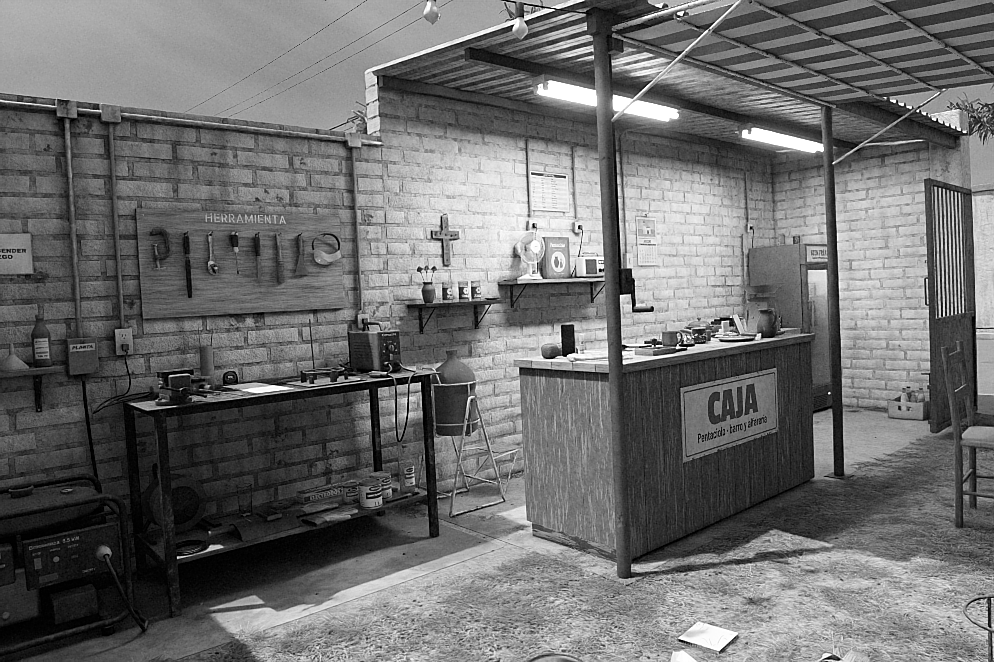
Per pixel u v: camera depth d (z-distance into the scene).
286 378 3.649
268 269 3.669
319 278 3.857
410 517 3.958
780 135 5.392
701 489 3.463
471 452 4.561
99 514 2.755
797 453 4.108
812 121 5.355
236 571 3.247
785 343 3.981
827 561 3.003
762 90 4.302
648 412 3.192
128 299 3.252
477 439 4.593
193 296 3.421
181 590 3.045
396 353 3.712
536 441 3.488
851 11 2.527
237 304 3.562
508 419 4.772
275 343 3.715
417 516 3.970
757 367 3.815
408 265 4.258
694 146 6.209
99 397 3.165
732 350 3.617
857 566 2.915
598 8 2.851
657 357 3.259
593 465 3.205
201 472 3.457
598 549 3.212
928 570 2.843
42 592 2.635
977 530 3.249
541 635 2.493
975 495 3.249
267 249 3.666
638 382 3.147
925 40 2.849
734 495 3.660
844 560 3.008
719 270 6.450
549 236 5.032
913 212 6.115
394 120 4.198
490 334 4.672
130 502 3.247
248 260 3.600
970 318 5.737
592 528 3.233
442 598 2.857
